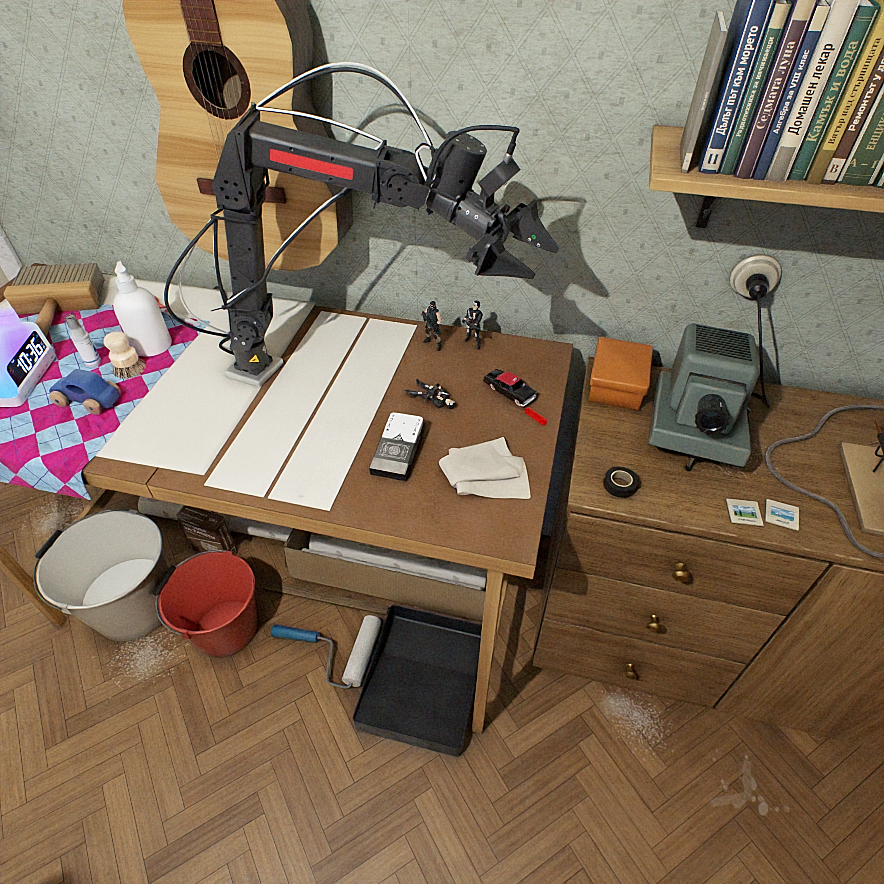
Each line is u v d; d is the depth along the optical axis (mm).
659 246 1150
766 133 825
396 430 1073
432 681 1590
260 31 943
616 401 1214
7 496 2035
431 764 1476
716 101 846
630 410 1215
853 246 1071
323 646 1678
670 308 1233
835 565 1000
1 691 1595
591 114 1024
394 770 1466
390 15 994
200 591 1696
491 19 965
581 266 1215
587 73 984
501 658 1657
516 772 1464
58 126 1281
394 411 1153
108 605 1506
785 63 767
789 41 751
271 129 900
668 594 1164
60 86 1218
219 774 1460
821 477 1097
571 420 1503
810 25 737
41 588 1510
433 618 1693
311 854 1351
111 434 1106
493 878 1323
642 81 974
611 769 1470
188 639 1576
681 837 1377
